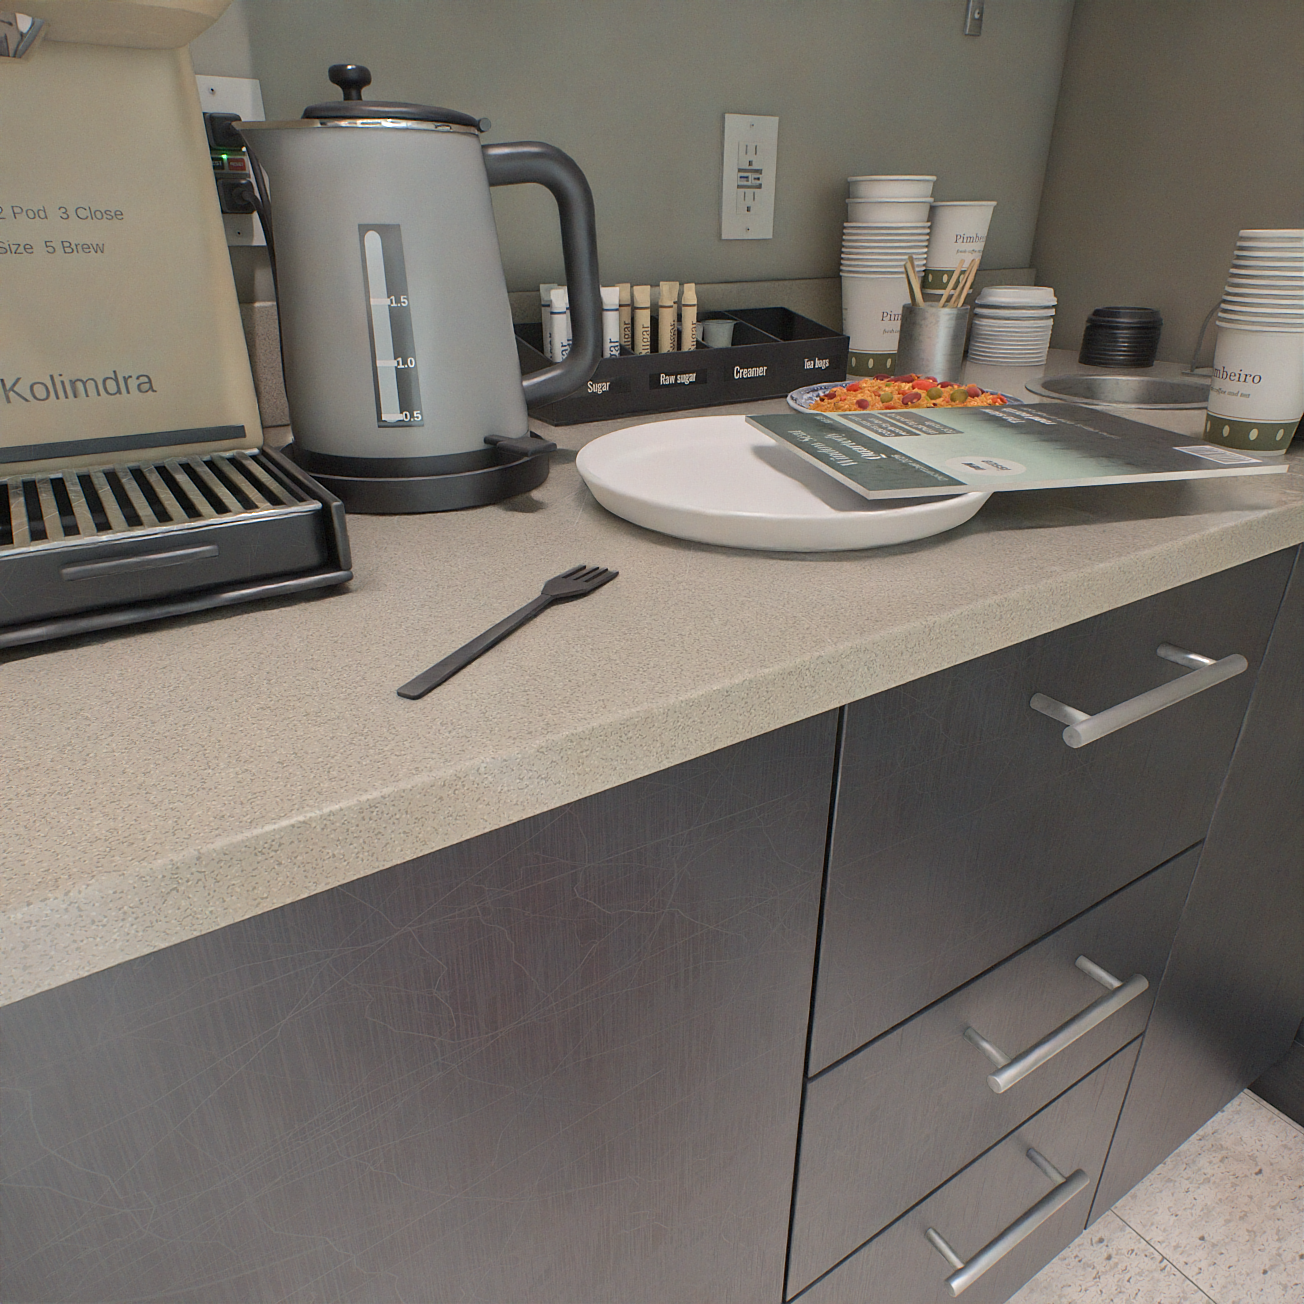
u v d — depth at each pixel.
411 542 0.519
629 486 0.596
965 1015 0.639
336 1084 0.354
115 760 0.311
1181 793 0.705
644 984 0.434
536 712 0.341
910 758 0.488
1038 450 0.593
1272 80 0.994
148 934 0.269
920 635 0.420
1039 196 1.234
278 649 0.391
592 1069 0.436
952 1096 0.676
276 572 0.430
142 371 0.493
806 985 0.513
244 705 0.346
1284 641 0.706
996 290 1.106
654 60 0.883
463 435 0.571
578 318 0.633
